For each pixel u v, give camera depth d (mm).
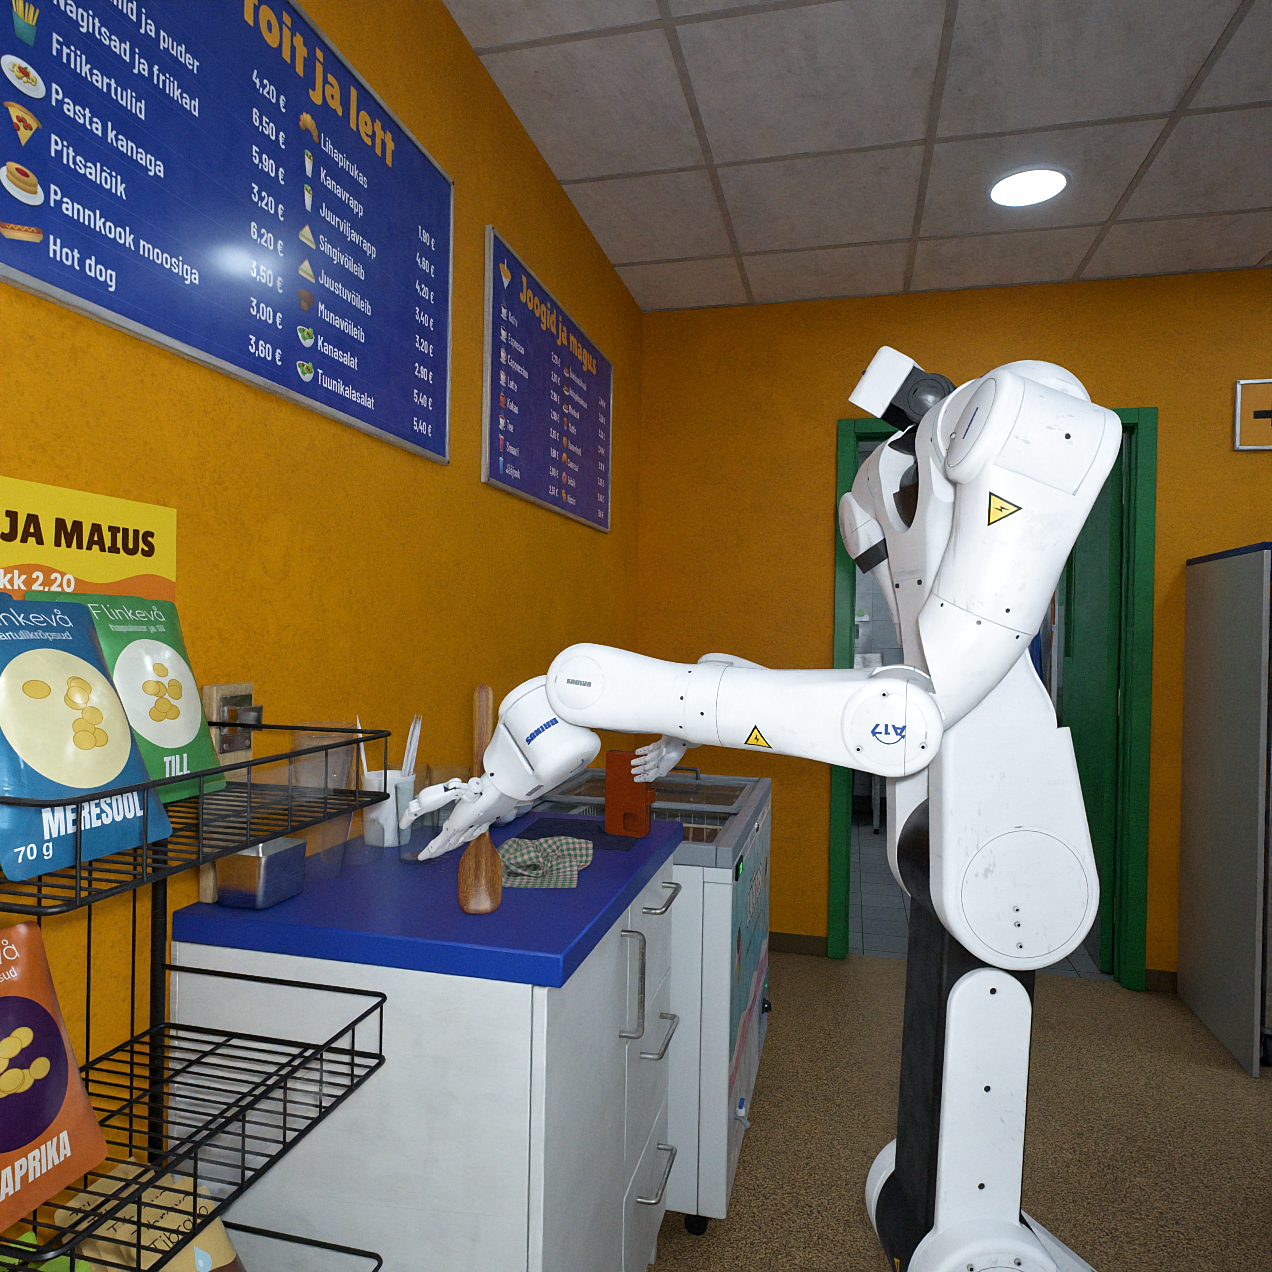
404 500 1743
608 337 3151
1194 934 3007
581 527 2882
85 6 991
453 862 1423
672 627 3613
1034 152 2396
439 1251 1063
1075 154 2402
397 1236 1076
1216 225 2795
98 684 761
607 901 1233
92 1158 800
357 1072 1089
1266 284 3094
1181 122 2245
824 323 3464
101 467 1040
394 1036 1077
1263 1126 2305
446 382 1882
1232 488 3120
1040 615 716
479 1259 1050
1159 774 3178
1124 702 3253
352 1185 1091
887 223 2823
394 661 1717
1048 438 666
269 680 1349
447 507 1928
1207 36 1925
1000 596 701
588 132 2339
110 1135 1072
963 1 1832
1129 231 2847
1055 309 3260
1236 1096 2455
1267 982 2611
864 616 6317
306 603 1437
